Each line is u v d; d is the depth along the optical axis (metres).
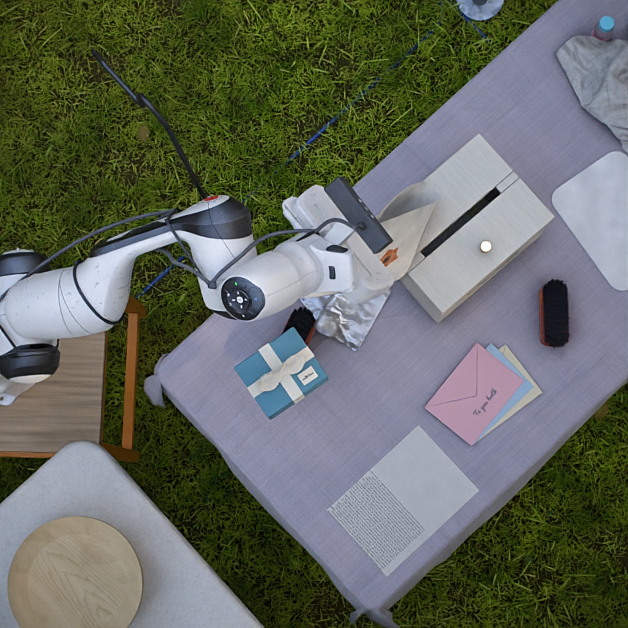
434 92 3.557
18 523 2.738
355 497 2.719
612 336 2.742
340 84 3.590
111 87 3.609
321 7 3.606
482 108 2.811
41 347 2.314
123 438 3.362
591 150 2.791
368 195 2.795
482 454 2.722
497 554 3.426
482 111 2.810
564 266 2.764
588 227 2.769
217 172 3.555
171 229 2.149
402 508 2.713
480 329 2.753
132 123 3.598
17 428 2.957
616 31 2.821
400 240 2.466
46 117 3.587
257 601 3.419
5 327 2.314
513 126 2.803
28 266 2.330
